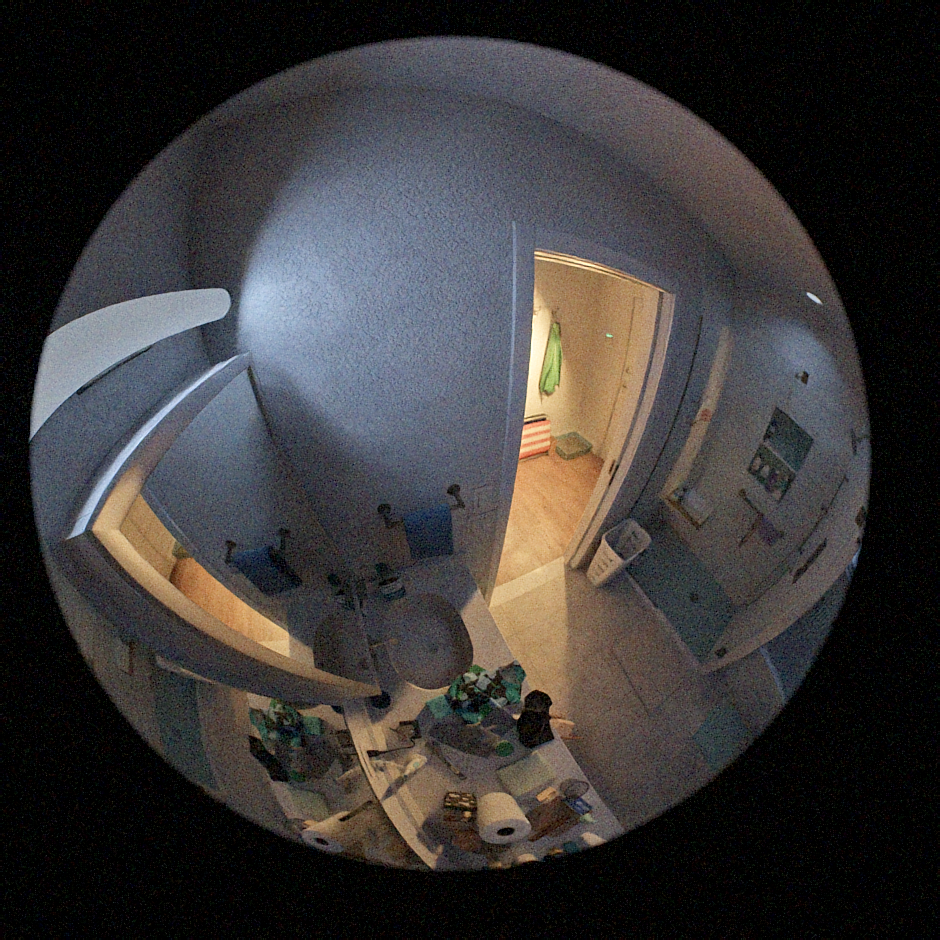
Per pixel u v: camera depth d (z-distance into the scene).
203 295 0.214
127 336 0.083
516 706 0.570
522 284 0.504
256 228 0.259
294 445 0.546
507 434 0.746
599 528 1.531
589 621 1.475
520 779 0.313
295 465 0.574
